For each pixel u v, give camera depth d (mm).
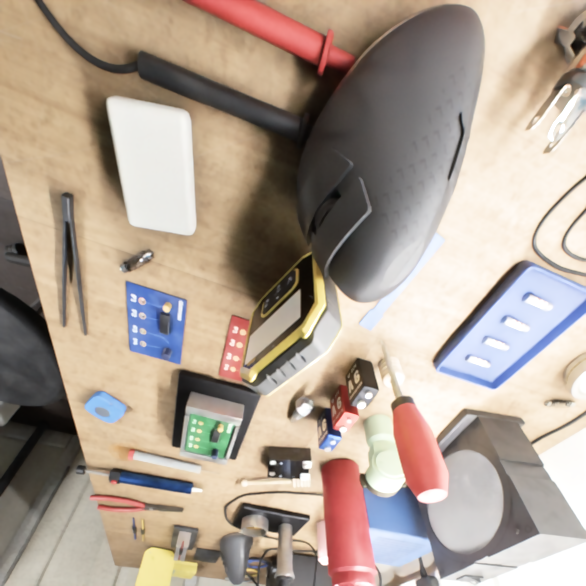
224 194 208
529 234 219
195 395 332
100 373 333
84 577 1397
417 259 164
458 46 136
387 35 142
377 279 167
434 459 188
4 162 200
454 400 342
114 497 544
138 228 226
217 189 206
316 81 168
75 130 187
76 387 350
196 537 685
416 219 152
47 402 792
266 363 186
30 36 160
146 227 212
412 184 148
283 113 171
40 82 172
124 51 163
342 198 162
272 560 784
